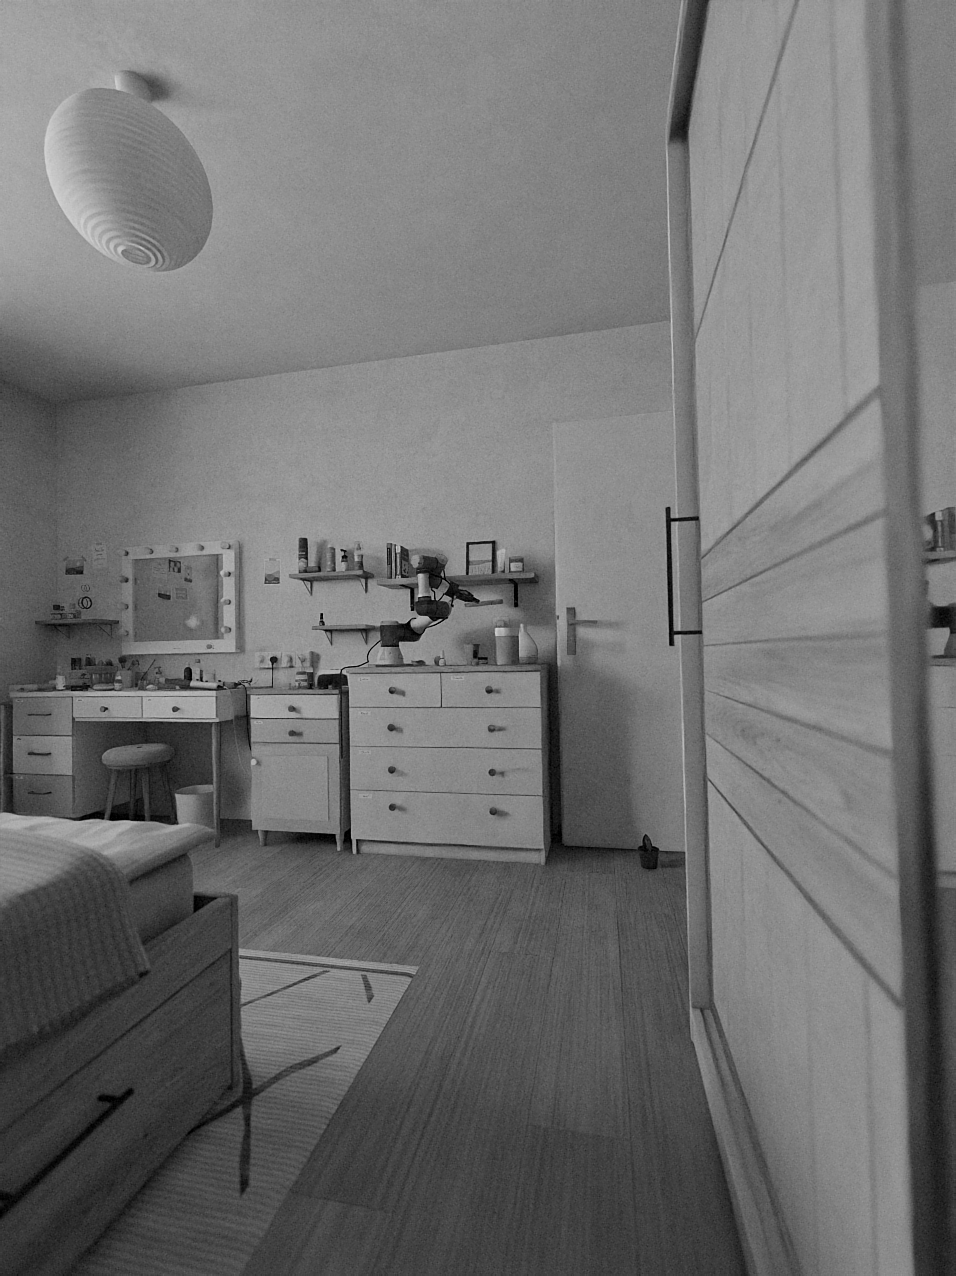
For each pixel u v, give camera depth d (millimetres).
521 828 2425
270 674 3187
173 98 1627
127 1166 924
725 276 991
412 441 3036
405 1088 1186
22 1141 760
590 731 2624
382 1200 942
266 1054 1288
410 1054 1286
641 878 2260
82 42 1475
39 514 3410
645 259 2332
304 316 2676
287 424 3195
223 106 1653
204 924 1111
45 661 3425
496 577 2720
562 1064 1246
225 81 1582
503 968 1632
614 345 2821
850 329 514
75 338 2821
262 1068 1244
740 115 868
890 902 465
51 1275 795
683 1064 1239
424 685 2529
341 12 1418
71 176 1424
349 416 3116
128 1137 927
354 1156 1026
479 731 2472
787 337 682
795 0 623
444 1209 925
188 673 3212
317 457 3152
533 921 1915
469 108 1674
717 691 1142
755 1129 933
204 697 2703
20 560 3292
